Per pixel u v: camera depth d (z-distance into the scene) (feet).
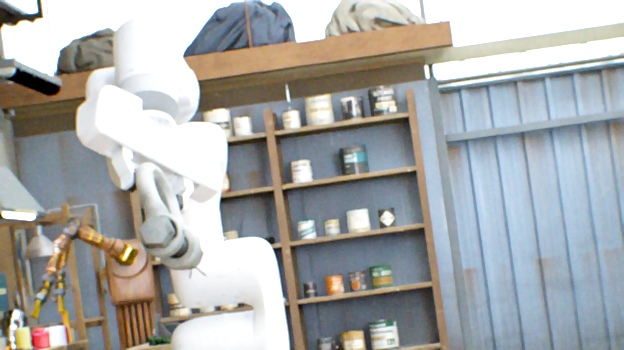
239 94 40.345
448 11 41.033
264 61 38.926
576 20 40.827
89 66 39.556
